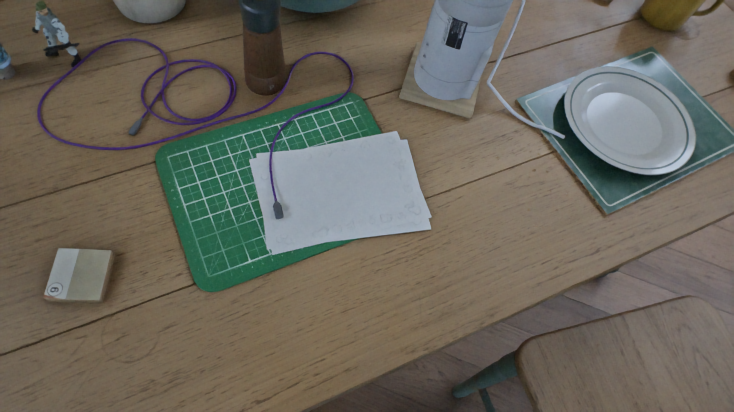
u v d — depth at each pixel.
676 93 0.820
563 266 0.664
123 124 0.700
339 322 0.602
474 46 0.663
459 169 0.719
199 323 0.586
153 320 0.583
